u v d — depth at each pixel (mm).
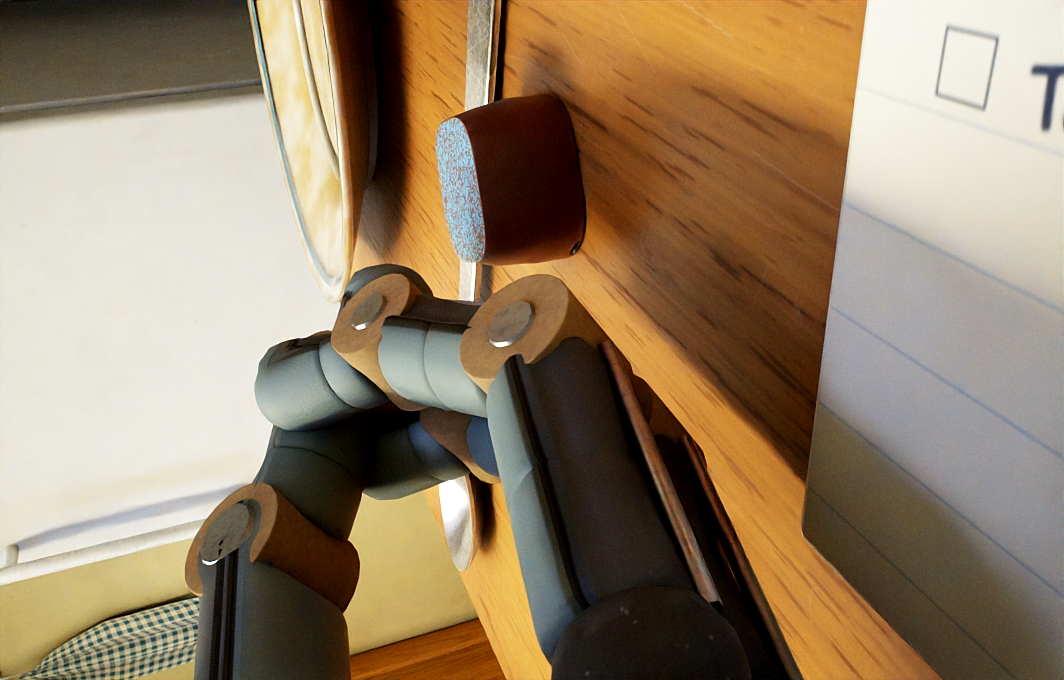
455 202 172
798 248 107
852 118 89
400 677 2536
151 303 1211
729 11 111
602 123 150
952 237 80
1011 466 79
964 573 86
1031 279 73
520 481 92
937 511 88
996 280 76
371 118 300
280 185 1198
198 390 1295
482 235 160
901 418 90
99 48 1309
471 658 2588
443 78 229
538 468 89
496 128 158
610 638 74
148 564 2214
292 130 409
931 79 79
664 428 115
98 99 1133
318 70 378
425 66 242
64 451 1267
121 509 1341
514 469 92
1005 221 74
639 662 71
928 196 81
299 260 1257
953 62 76
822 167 101
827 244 102
